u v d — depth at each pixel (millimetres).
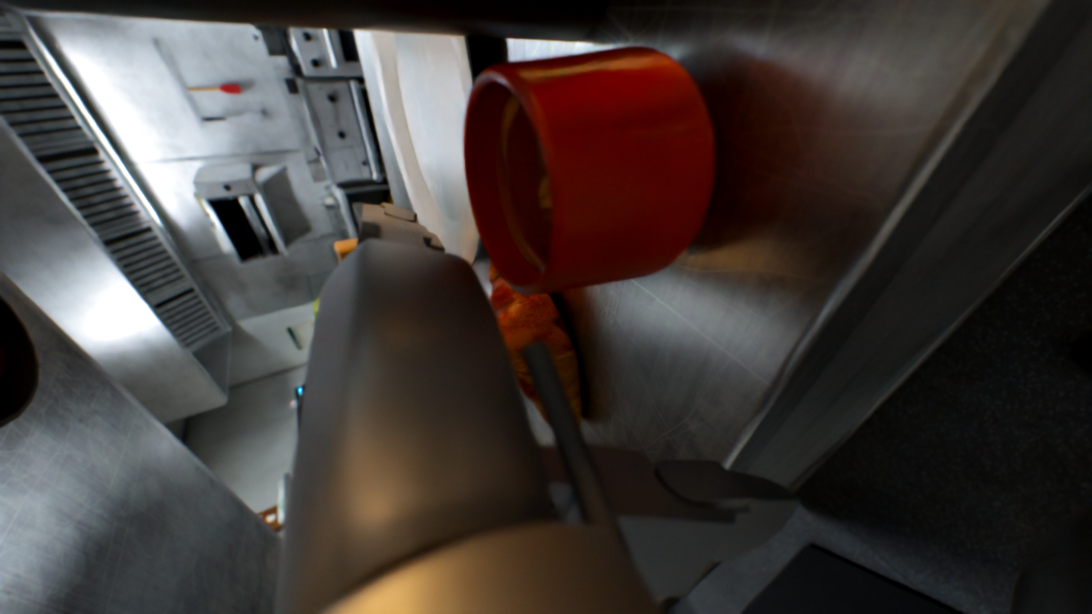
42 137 1954
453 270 89
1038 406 663
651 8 111
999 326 675
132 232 2382
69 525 320
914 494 874
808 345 103
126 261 2384
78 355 393
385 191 3227
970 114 67
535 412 319
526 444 63
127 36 2059
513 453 59
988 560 792
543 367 72
